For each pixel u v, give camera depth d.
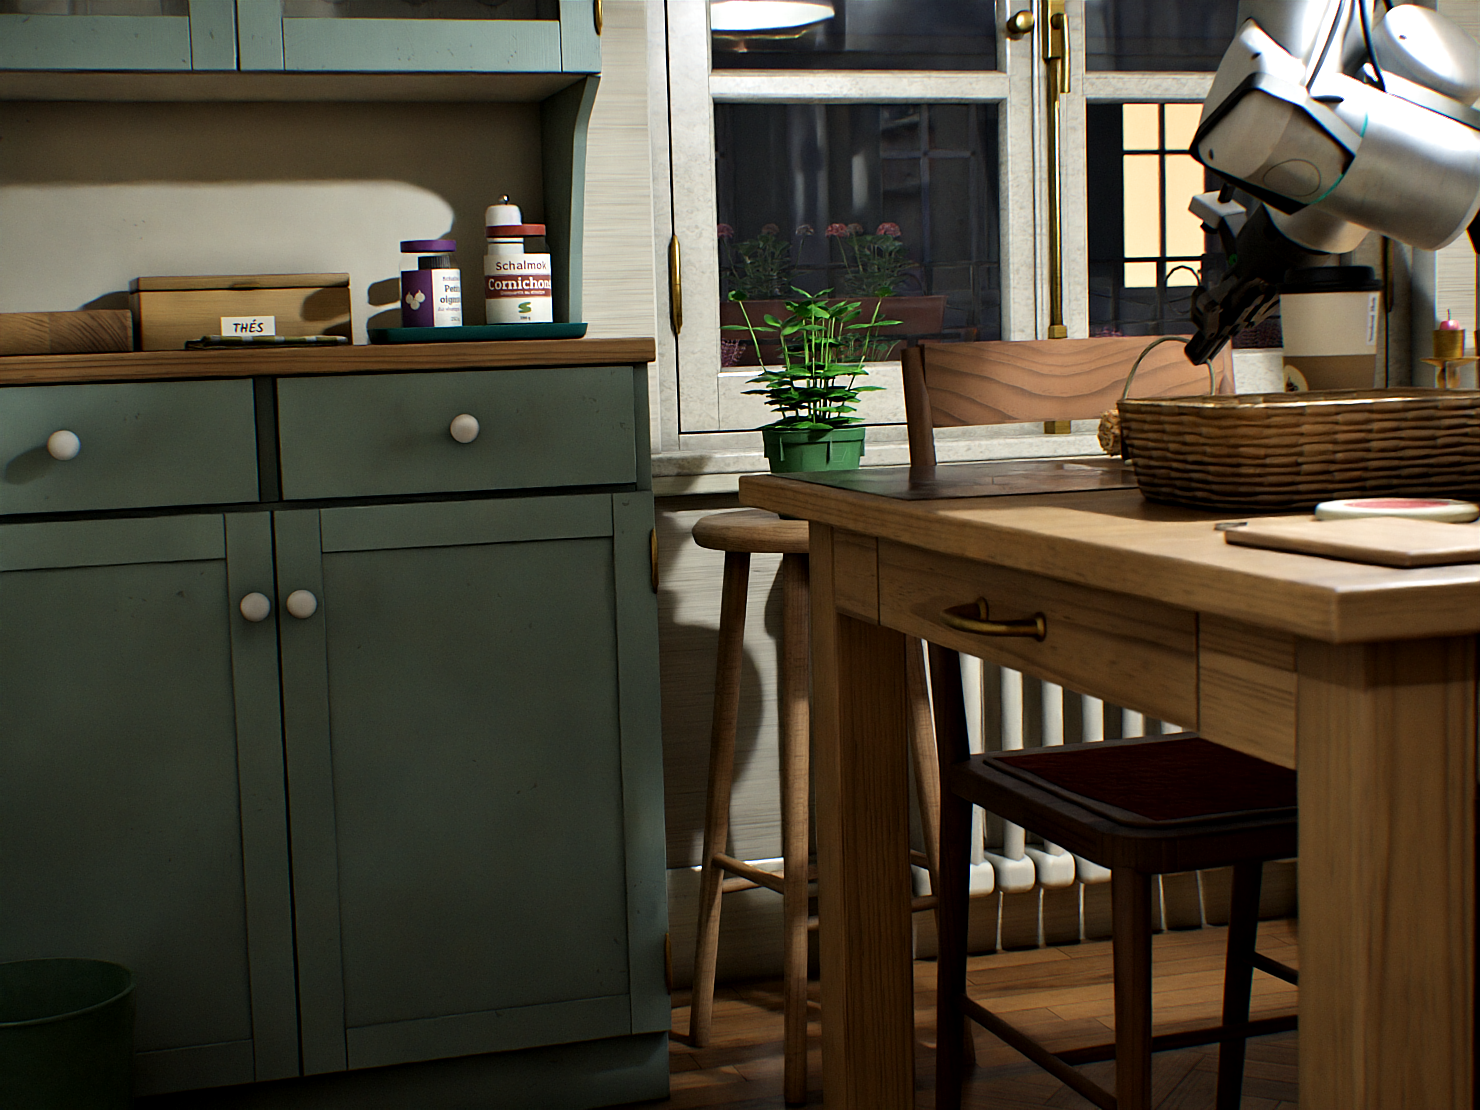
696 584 2.893
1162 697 1.337
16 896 2.238
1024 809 1.974
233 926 2.305
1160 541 1.301
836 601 1.912
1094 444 2.994
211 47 2.344
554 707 2.385
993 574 1.576
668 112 2.893
